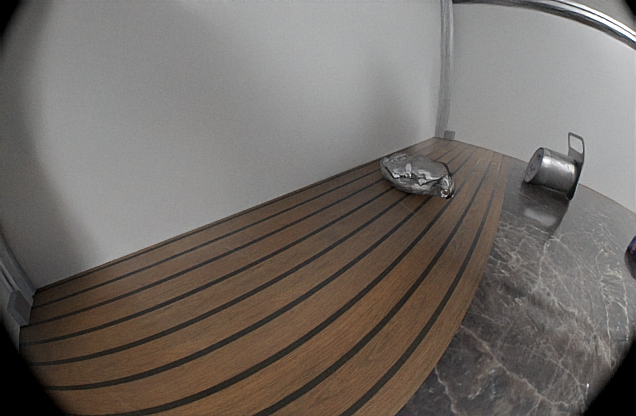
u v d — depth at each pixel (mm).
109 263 180
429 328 141
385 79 457
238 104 264
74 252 138
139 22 135
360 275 207
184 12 167
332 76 354
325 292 189
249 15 222
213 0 182
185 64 197
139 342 105
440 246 237
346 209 325
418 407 78
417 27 486
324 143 395
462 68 628
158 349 107
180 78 200
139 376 74
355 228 281
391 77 471
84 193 147
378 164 498
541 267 162
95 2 78
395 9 402
